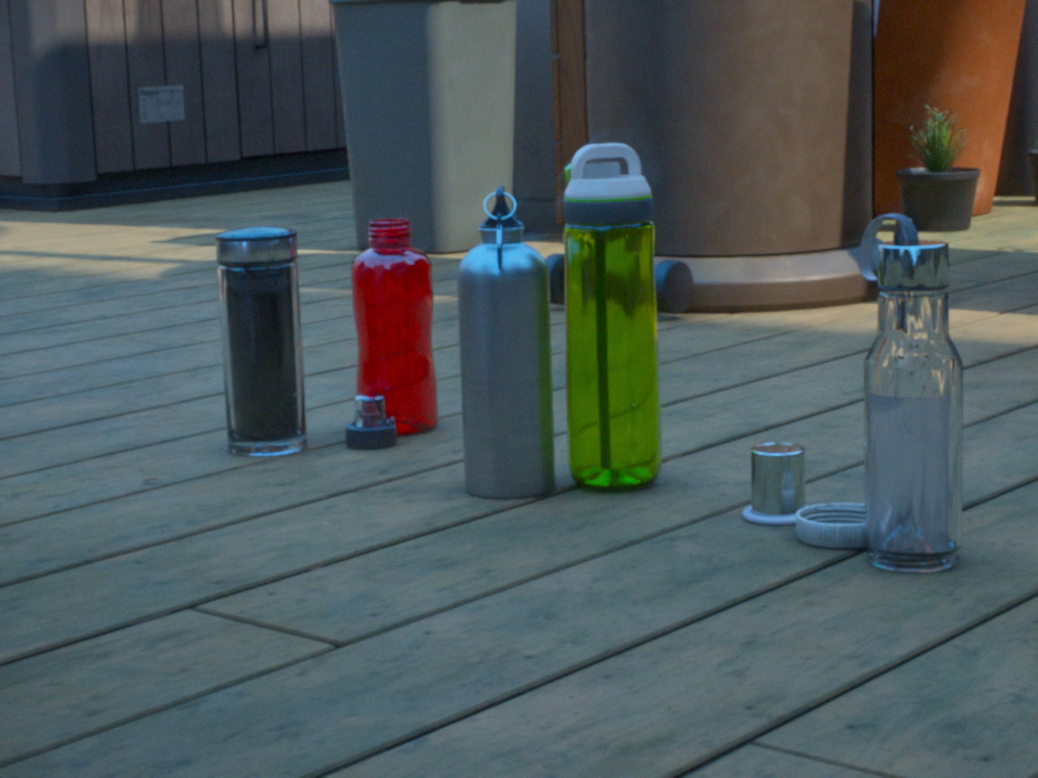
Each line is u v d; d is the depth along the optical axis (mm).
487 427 1582
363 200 3412
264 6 4755
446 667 1175
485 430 1583
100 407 2047
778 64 2538
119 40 4491
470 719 1086
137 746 1061
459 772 1009
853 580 1328
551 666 1170
